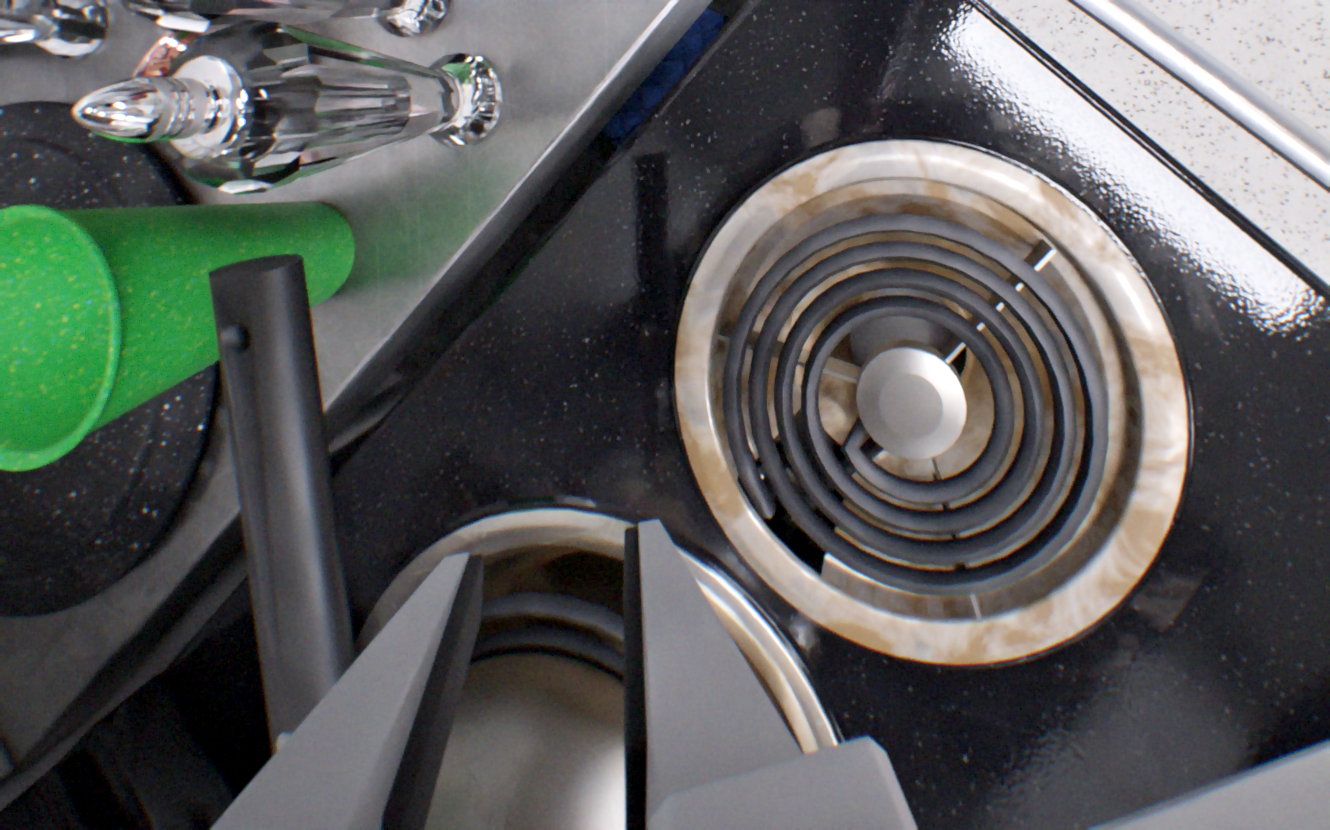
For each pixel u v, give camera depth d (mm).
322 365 293
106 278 191
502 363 275
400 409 284
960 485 219
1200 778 211
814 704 234
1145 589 218
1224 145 1017
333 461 465
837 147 249
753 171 258
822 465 229
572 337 269
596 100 278
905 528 221
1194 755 211
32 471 288
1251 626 211
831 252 285
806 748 233
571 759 204
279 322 148
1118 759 216
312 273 267
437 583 77
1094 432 211
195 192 316
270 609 147
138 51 331
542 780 196
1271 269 217
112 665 310
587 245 270
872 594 238
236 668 291
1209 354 219
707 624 67
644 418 259
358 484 285
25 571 300
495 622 305
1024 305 219
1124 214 228
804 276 236
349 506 285
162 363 207
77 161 313
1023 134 237
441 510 275
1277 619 209
